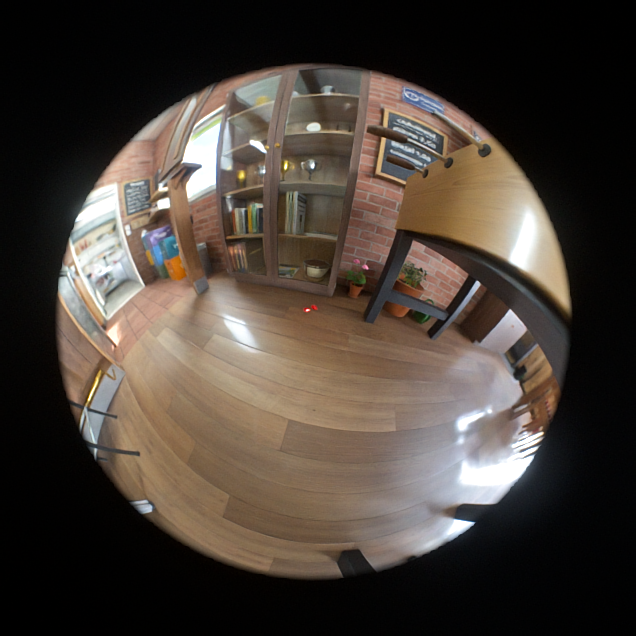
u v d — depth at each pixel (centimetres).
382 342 71.1
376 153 33.5
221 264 130.0
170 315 64.5
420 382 51.0
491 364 55.4
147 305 67.5
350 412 41.6
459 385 46.0
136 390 20.2
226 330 64.3
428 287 95.1
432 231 21.5
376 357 62.5
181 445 17.6
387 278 58.7
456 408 35.3
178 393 32.4
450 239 16.0
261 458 25.4
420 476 15.8
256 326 69.6
